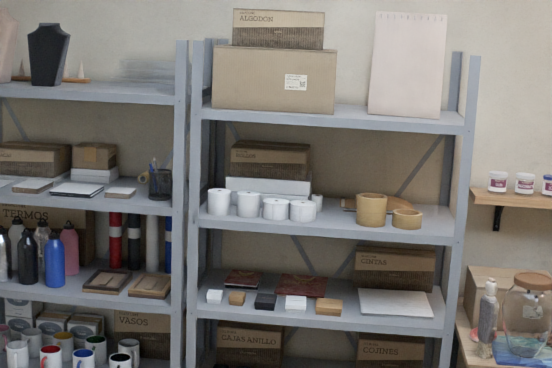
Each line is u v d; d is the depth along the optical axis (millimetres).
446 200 2792
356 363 2802
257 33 2416
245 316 2502
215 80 2410
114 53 2838
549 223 2765
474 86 2263
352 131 2788
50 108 2911
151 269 2866
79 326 2924
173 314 2528
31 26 2856
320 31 2404
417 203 2811
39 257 2770
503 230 2791
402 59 2466
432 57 2447
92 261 2958
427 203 2806
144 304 2537
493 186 2650
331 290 2760
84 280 2737
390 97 2458
